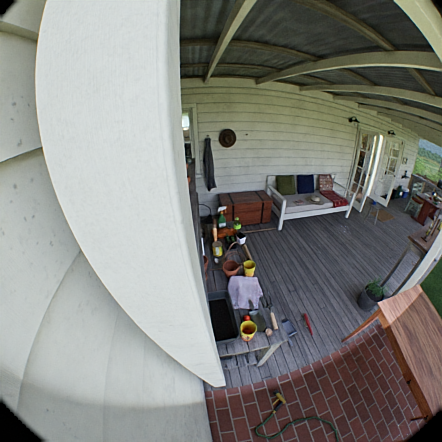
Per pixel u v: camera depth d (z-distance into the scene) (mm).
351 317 1406
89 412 71
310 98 2683
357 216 3340
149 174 93
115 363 208
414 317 608
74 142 72
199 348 246
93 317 202
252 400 840
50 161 72
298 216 2989
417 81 537
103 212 98
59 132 66
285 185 3217
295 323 1505
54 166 74
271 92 2565
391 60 412
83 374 115
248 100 2593
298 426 538
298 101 2702
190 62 1433
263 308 906
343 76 1308
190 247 144
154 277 133
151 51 59
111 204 96
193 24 626
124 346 264
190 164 1202
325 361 1051
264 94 2567
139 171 91
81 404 72
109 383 160
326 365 1010
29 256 108
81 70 53
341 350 1102
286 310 1667
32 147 113
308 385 879
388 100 1549
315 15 405
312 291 1848
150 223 108
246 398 862
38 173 137
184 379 596
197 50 1087
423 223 2661
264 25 622
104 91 64
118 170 87
